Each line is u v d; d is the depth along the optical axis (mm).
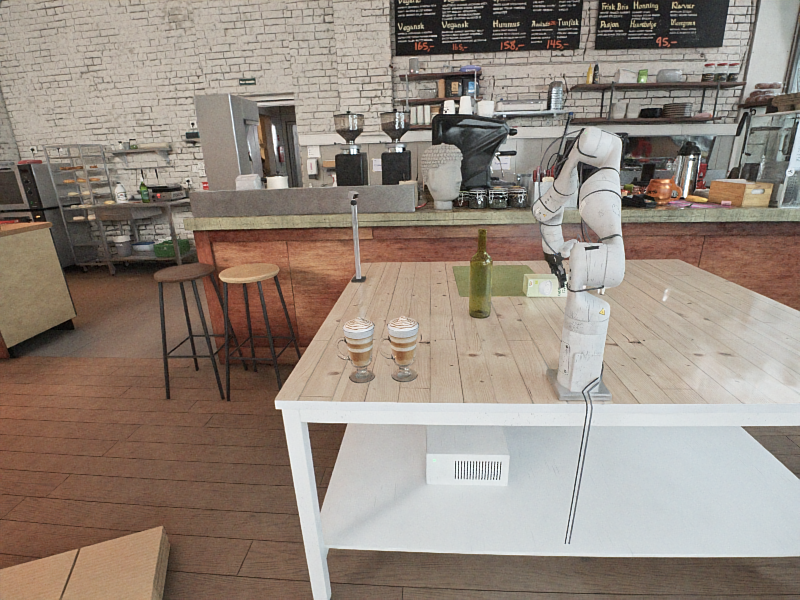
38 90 4950
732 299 1459
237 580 1295
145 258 4939
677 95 4471
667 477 1353
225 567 1338
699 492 1284
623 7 4189
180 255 5023
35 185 4697
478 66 4375
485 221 2231
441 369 1048
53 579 1191
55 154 5217
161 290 2177
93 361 2816
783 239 2201
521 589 1242
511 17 4304
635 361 1051
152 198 4860
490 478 1344
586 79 4493
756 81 4334
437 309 1458
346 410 930
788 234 2190
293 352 2657
